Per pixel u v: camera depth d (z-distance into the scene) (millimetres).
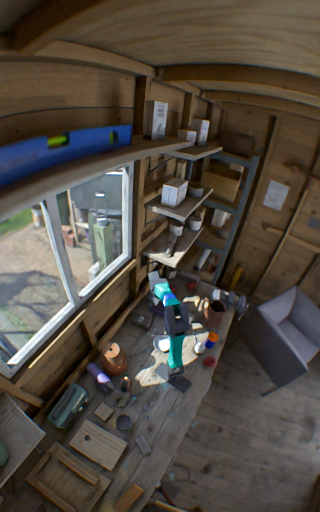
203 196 1035
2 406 428
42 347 640
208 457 1186
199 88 877
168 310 775
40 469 513
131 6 117
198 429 1380
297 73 348
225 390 1662
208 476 1056
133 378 947
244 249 2252
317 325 1512
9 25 133
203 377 976
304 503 700
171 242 1092
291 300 1700
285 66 330
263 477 996
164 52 382
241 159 987
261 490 902
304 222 1717
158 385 930
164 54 397
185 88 757
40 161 259
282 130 1369
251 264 2310
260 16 150
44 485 458
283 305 1637
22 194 213
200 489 970
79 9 113
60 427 644
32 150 237
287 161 1503
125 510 449
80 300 786
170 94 754
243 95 813
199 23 213
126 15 189
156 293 953
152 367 1004
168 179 1131
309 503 683
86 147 331
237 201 1285
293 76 359
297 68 314
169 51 373
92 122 493
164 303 860
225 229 1610
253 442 1260
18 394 539
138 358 1036
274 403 1532
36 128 358
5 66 214
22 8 105
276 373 1402
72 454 608
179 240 1173
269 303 1601
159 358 1047
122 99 541
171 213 850
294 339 1564
